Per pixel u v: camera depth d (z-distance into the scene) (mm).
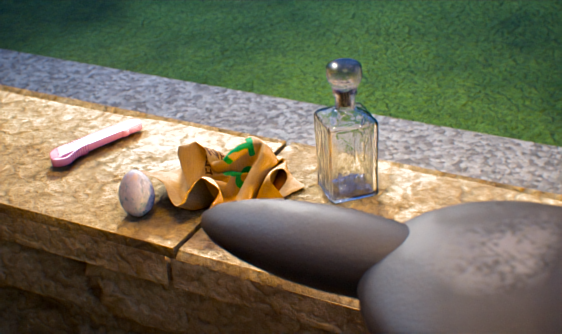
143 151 1431
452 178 1320
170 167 1386
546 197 1269
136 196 1247
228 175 1274
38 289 1358
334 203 1278
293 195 1302
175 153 1420
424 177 1320
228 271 1175
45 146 1466
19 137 1497
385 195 1287
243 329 1227
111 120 1527
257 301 1158
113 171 1386
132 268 1236
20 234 1310
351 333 1109
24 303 1428
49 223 1299
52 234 1279
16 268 1359
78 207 1308
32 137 1494
